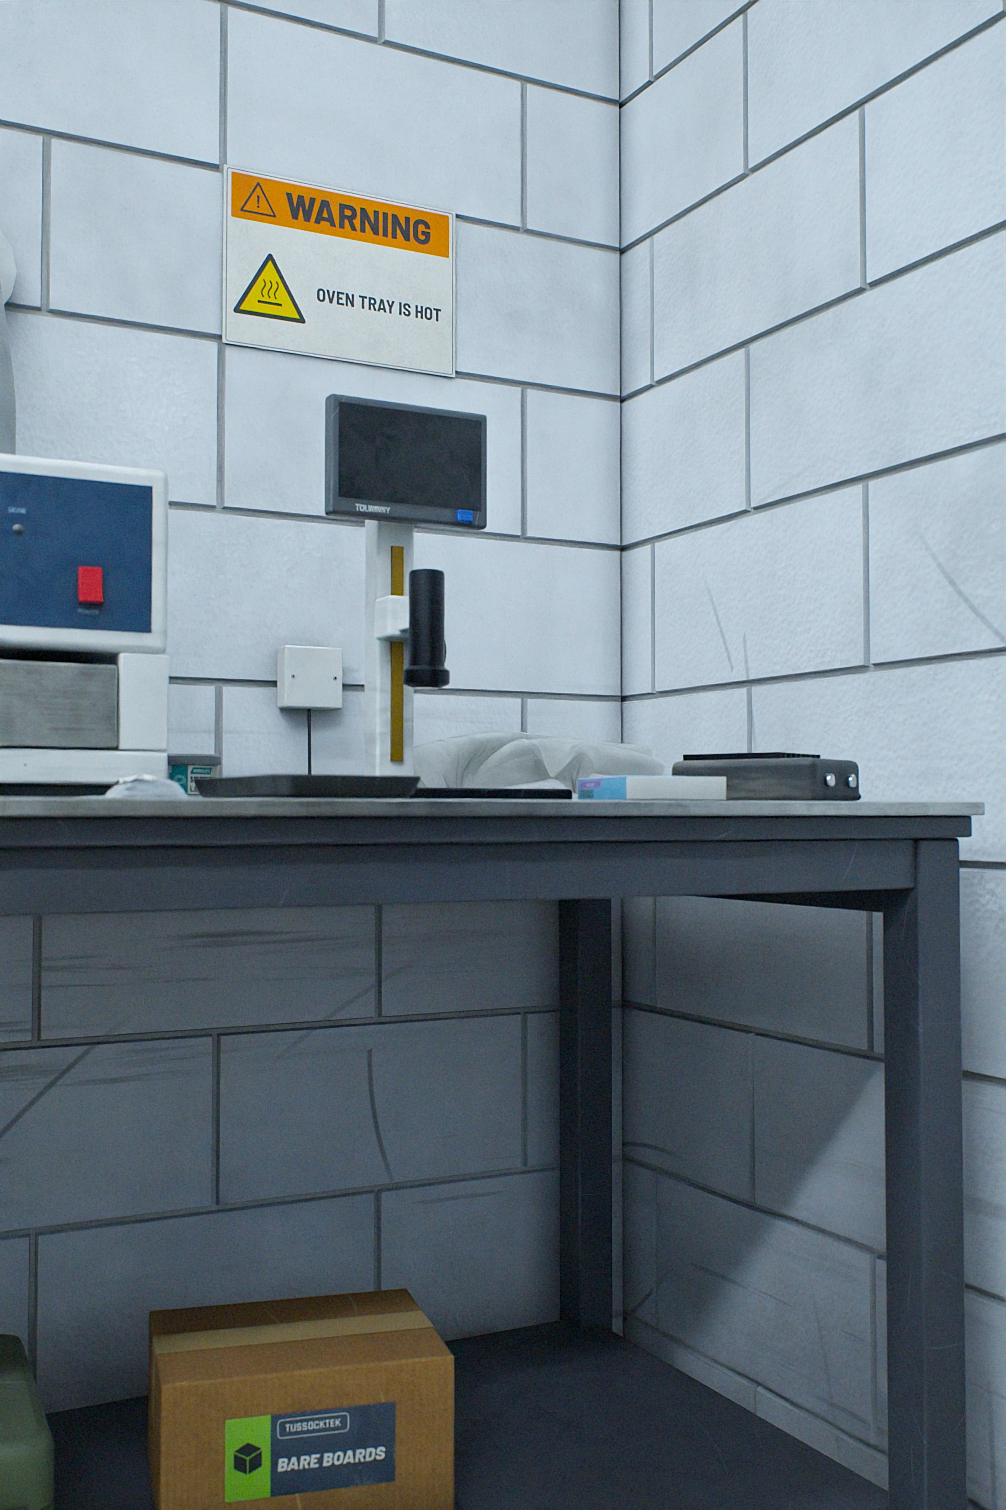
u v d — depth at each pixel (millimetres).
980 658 1417
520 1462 1442
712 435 1798
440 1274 1814
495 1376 1662
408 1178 1799
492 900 1123
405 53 1848
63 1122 1614
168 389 1695
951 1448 1308
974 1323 1400
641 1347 1899
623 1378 1656
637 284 1953
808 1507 1349
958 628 1434
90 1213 1624
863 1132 1539
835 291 1602
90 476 1183
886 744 1520
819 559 1618
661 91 1910
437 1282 1812
